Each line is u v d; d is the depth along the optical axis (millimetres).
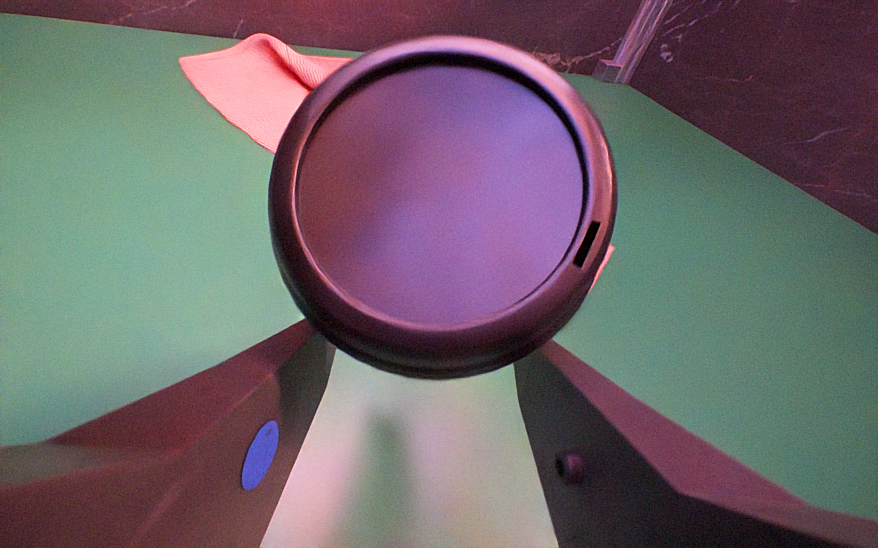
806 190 577
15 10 525
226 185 344
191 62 512
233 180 351
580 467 65
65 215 285
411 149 64
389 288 59
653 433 57
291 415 73
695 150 627
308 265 59
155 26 577
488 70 65
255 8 594
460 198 61
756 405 273
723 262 399
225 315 248
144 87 447
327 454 200
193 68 500
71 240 270
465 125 64
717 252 411
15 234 265
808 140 570
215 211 317
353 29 653
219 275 270
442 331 55
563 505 71
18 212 280
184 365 220
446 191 62
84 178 317
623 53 820
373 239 61
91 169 327
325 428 209
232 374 61
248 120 428
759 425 261
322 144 65
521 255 58
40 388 199
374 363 65
